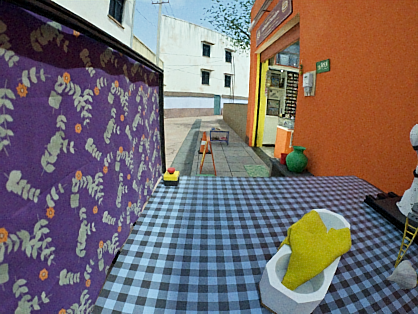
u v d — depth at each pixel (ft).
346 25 3.458
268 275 0.946
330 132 4.940
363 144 3.553
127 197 1.667
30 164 0.546
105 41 0.947
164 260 1.352
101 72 1.069
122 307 0.873
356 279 1.014
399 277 0.631
